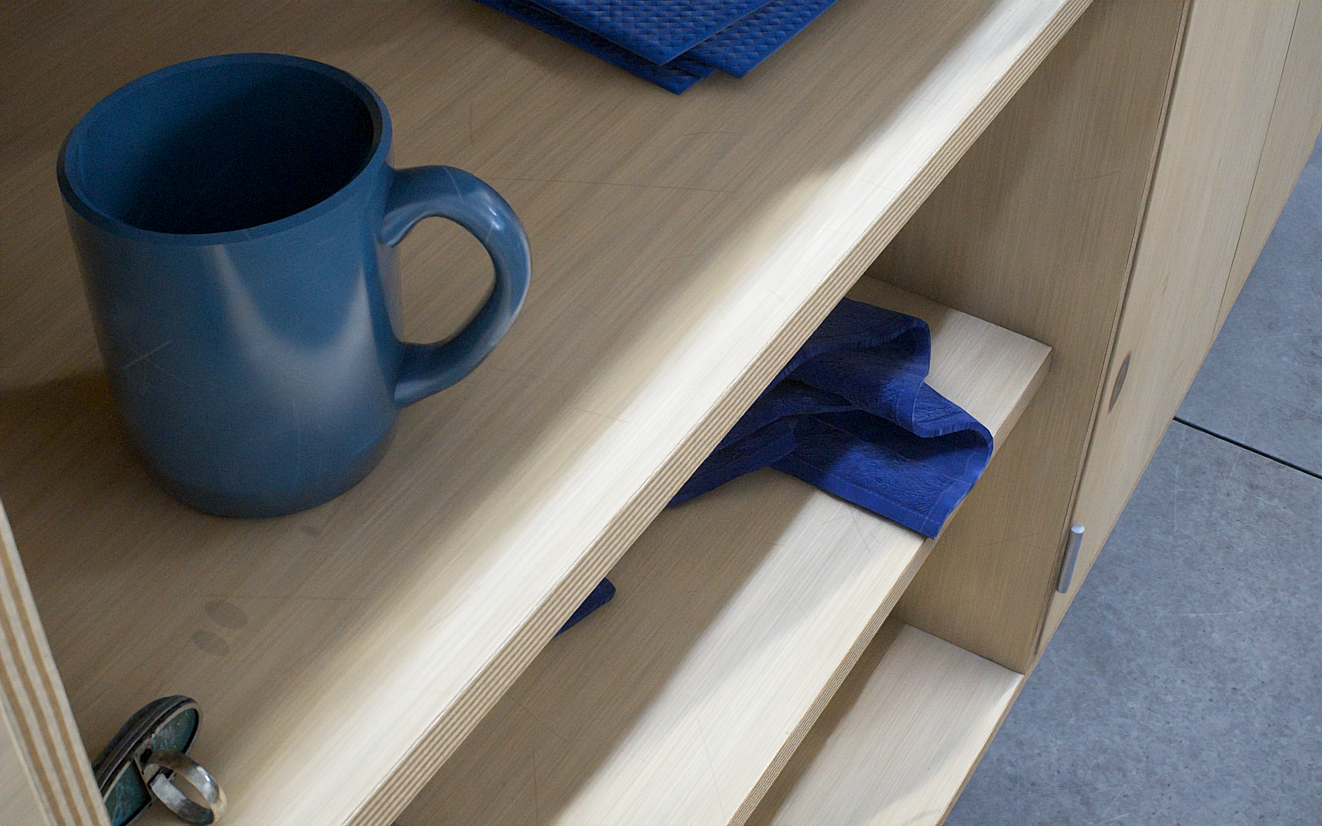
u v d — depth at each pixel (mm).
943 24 646
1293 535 1289
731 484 803
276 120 450
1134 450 1084
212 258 383
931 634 1056
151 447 431
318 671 410
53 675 225
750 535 779
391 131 416
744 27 620
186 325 396
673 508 790
